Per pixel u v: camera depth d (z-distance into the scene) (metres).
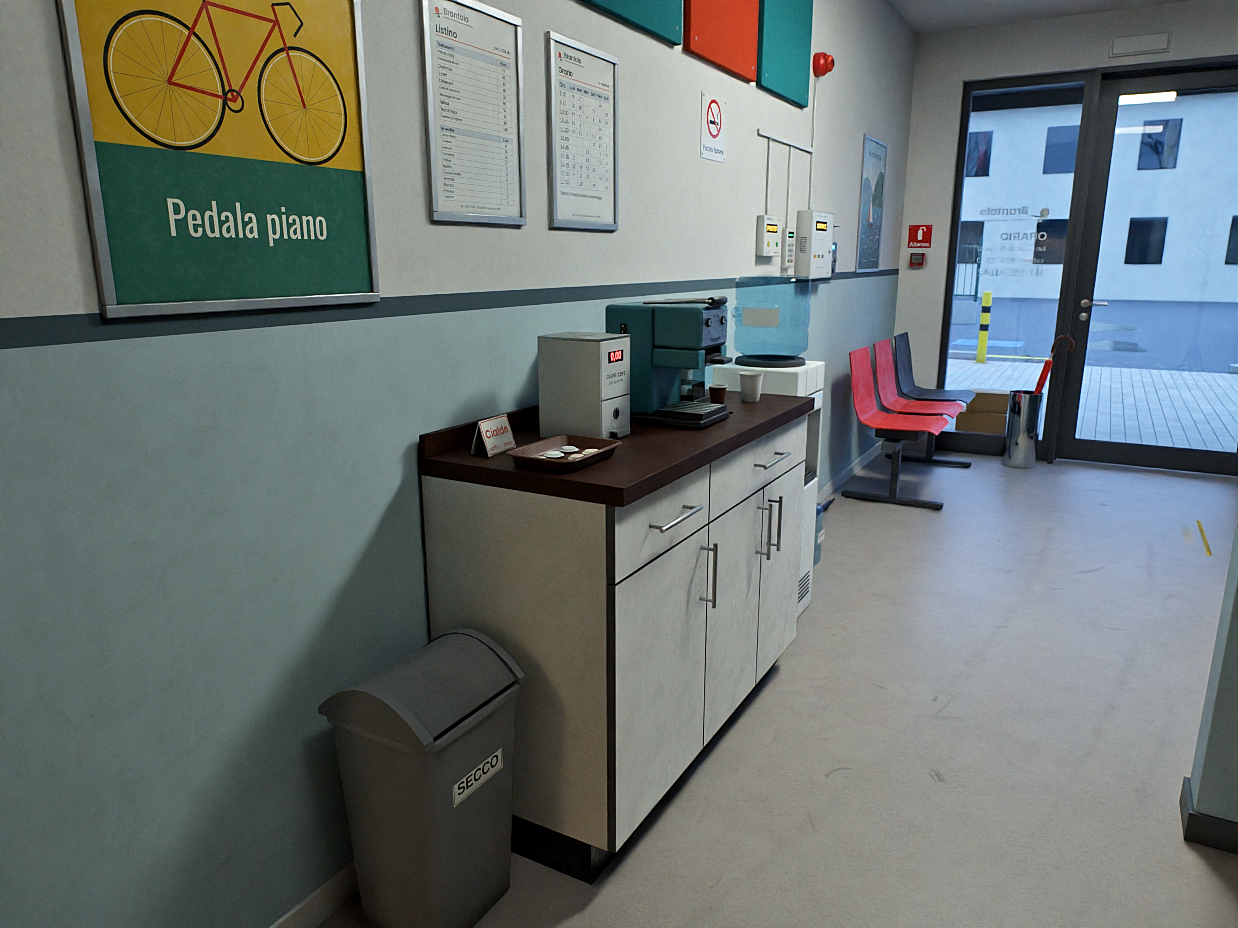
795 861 1.899
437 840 1.560
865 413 4.621
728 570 2.165
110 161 1.195
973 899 1.786
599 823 1.779
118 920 1.346
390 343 1.715
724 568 2.138
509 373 2.075
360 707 1.536
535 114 2.045
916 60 5.440
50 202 1.140
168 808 1.401
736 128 3.100
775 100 3.406
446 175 1.792
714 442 1.961
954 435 5.868
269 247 1.437
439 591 1.868
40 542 1.179
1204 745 1.939
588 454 1.709
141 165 1.234
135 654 1.319
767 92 3.321
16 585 1.158
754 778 2.201
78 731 1.256
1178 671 2.768
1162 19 4.785
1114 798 2.119
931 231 5.605
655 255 2.666
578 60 2.165
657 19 2.454
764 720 2.477
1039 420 5.359
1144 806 2.088
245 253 1.398
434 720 1.526
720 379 2.942
